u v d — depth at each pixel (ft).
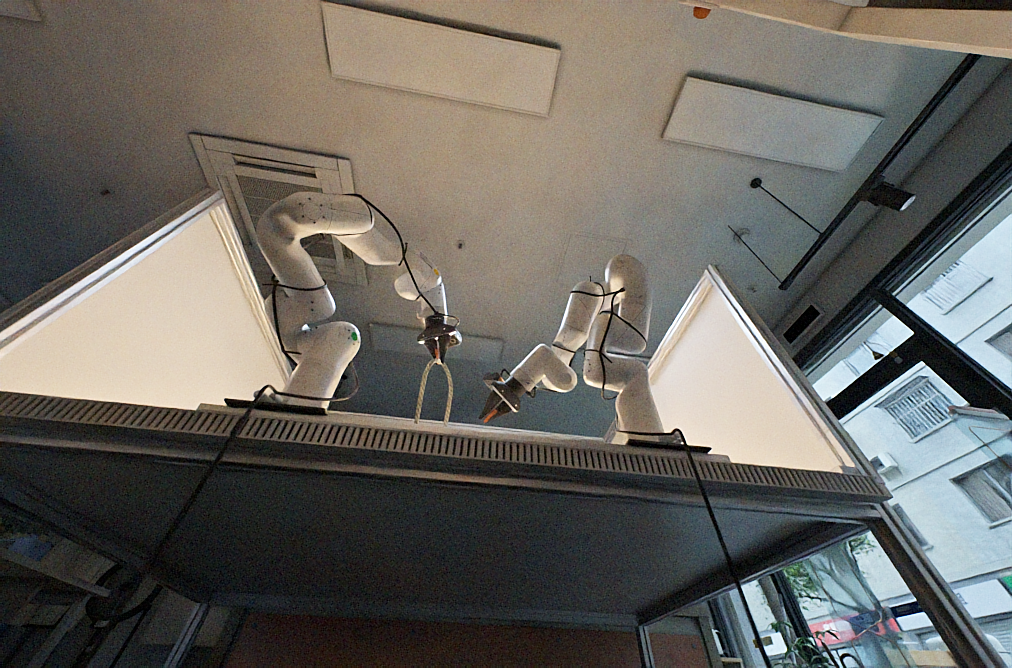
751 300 9.887
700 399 4.560
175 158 7.616
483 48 6.179
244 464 1.986
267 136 7.294
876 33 3.404
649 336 10.874
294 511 2.762
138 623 8.718
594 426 14.233
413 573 3.889
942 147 7.084
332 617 4.968
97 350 3.008
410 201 8.160
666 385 5.392
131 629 9.346
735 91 6.534
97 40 6.296
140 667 8.898
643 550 3.239
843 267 8.740
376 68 6.396
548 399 13.091
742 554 3.266
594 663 5.054
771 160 7.435
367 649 4.791
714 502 2.225
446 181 7.842
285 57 6.412
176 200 8.241
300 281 2.685
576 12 5.937
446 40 6.115
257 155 7.440
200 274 4.004
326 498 2.586
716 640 10.347
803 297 9.721
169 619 8.840
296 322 2.847
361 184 7.919
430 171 7.705
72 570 9.035
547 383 3.498
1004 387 5.965
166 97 6.862
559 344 3.614
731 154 7.371
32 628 9.043
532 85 6.526
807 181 7.708
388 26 6.004
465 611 4.914
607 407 13.360
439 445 2.084
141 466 2.298
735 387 3.983
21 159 7.685
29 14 5.981
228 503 2.679
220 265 4.290
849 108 6.788
